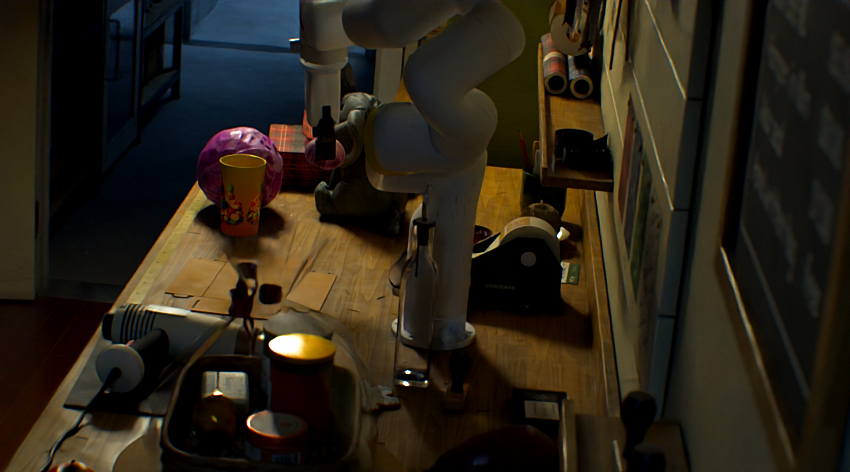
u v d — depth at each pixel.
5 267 4.891
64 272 5.216
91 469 1.860
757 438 1.125
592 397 2.325
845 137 0.874
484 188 3.266
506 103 3.489
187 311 2.306
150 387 2.223
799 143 1.008
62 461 1.996
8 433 4.080
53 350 4.612
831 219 0.893
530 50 3.452
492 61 2.128
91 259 5.353
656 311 1.658
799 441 0.920
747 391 1.188
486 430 2.193
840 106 0.894
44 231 5.013
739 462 1.189
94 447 2.042
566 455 1.402
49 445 2.034
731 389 1.262
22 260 4.893
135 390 2.209
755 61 1.208
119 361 2.170
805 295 0.947
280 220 2.972
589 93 2.846
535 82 3.472
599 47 2.982
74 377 2.240
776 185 1.078
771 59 1.139
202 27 9.025
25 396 4.300
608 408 2.118
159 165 6.435
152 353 2.238
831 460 0.852
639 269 1.865
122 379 2.177
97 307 4.955
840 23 0.910
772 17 1.148
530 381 2.363
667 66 1.762
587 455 1.438
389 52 4.725
